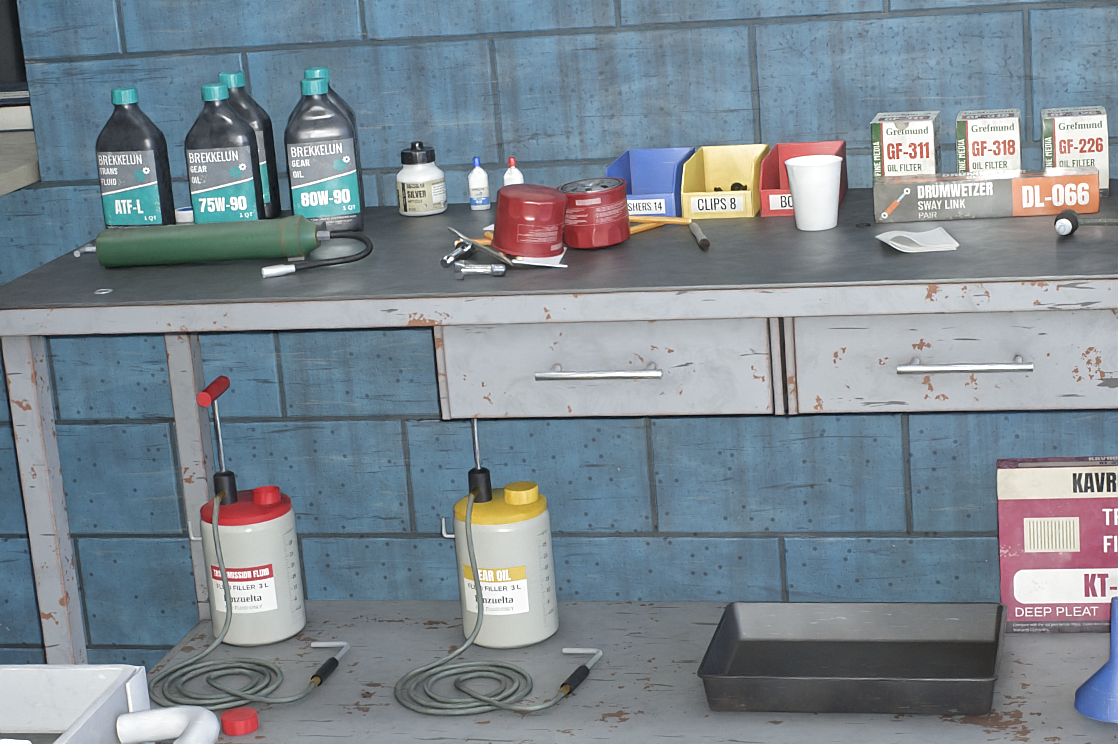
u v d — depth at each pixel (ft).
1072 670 11.045
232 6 12.169
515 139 12.012
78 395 12.964
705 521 12.321
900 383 9.845
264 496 12.160
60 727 5.781
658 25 11.703
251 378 12.697
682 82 11.738
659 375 9.924
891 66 11.482
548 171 12.016
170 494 12.994
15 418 10.796
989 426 11.841
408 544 12.744
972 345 9.733
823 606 11.623
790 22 11.551
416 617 12.460
